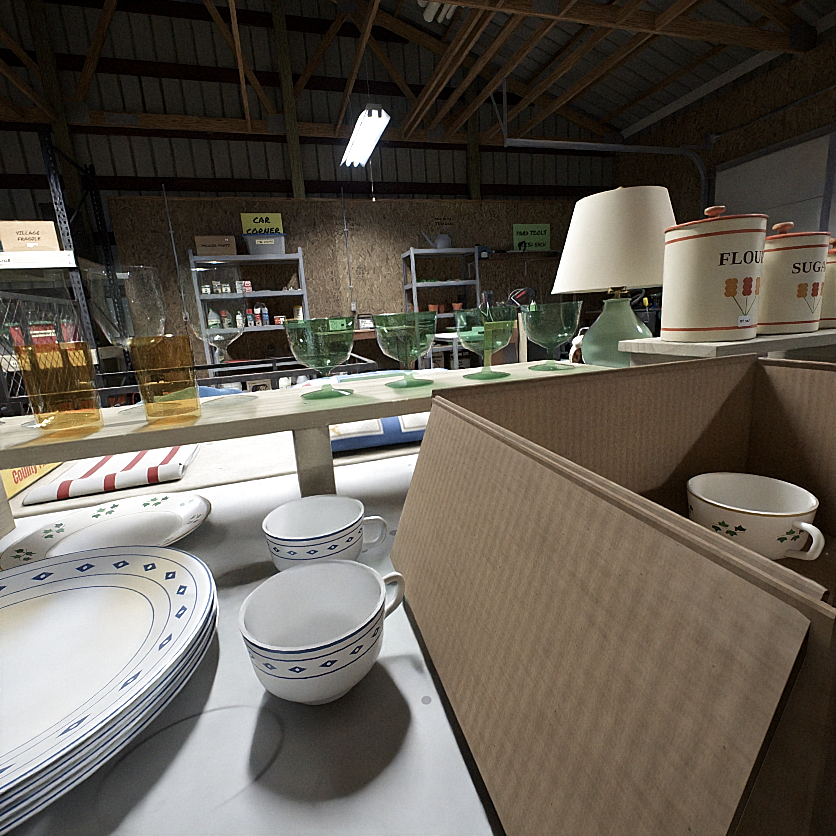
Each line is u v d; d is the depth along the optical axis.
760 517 0.345
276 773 0.234
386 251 5.847
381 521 0.406
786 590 0.105
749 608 0.112
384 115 3.699
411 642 0.321
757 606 0.110
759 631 0.108
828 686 0.098
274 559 0.388
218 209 5.176
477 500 0.259
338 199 5.551
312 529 0.452
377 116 3.662
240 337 5.501
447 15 3.621
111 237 4.998
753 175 4.791
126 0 4.661
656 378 0.432
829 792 0.105
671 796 0.120
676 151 5.099
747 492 0.419
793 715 0.106
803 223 4.405
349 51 5.412
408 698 0.274
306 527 0.449
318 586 0.328
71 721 0.237
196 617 0.301
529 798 0.169
